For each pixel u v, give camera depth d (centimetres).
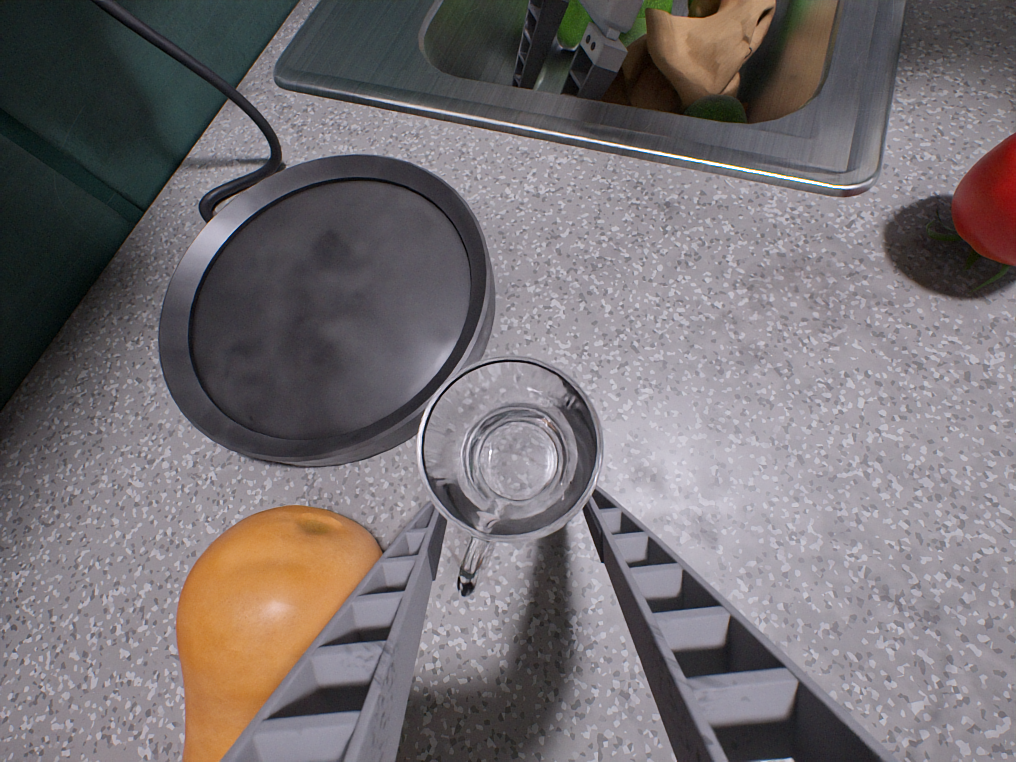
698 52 37.5
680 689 6.5
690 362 19.4
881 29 23.9
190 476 20.4
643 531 11.2
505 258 22.3
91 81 22.3
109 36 22.4
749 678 6.6
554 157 24.1
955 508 16.4
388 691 7.5
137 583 19.0
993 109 21.8
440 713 16.1
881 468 17.1
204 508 19.8
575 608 16.7
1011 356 17.9
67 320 24.3
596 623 16.5
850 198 21.1
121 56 23.1
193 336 21.3
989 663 14.8
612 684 15.8
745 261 20.7
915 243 20.0
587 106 24.7
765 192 21.8
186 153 27.8
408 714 16.2
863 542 16.3
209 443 20.8
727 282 20.4
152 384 22.3
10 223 21.1
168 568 19.1
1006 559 15.7
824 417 18.0
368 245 21.6
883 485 16.9
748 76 45.8
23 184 21.1
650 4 40.7
